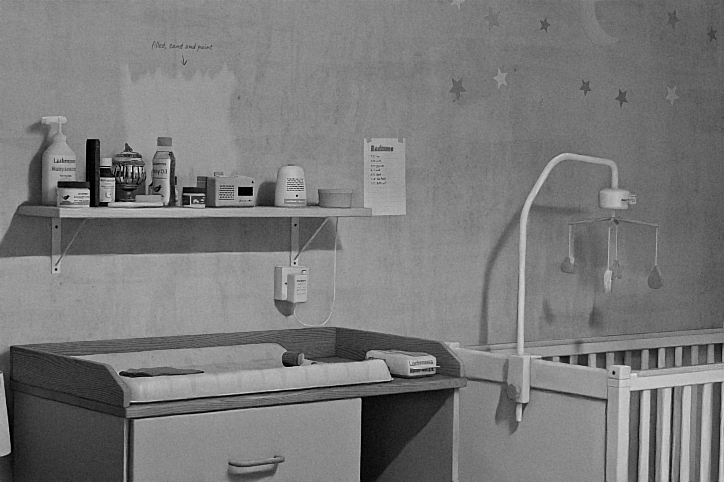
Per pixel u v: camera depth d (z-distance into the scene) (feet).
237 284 13.646
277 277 13.846
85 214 11.955
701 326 17.522
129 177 12.582
